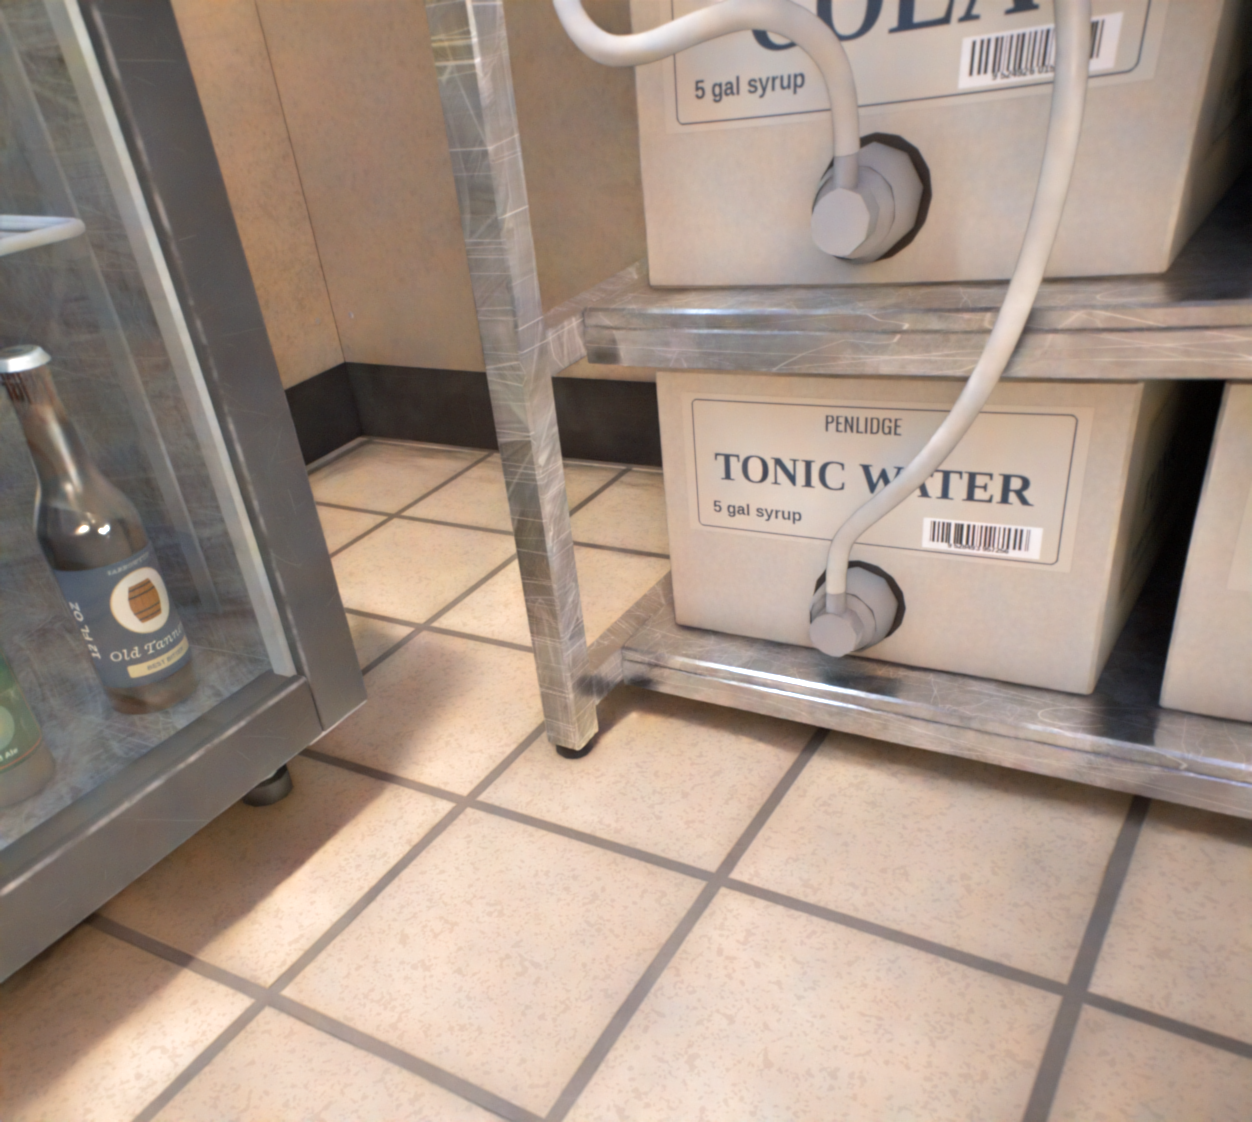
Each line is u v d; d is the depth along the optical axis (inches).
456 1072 24.52
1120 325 22.64
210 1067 25.66
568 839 30.52
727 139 26.44
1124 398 24.81
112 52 22.50
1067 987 24.47
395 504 52.75
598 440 53.38
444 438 58.60
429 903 29.12
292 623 28.89
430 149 50.52
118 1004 27.73
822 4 24.18
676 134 27.01
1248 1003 23.74
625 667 34.22
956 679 30.05
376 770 34.53
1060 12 20.02
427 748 35.17
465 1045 25.09
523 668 38.54
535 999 25.92
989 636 29.15
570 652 31.55
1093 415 25.26
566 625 31.09
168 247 24.22
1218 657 26.57
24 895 24.14
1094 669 28.27
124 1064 26.13
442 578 45.40
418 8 47.66
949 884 27.34
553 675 32.03
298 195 55.34
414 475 55.63
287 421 27.47
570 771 33.13
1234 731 26.88
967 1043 23.56
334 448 60.16
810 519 30.10
